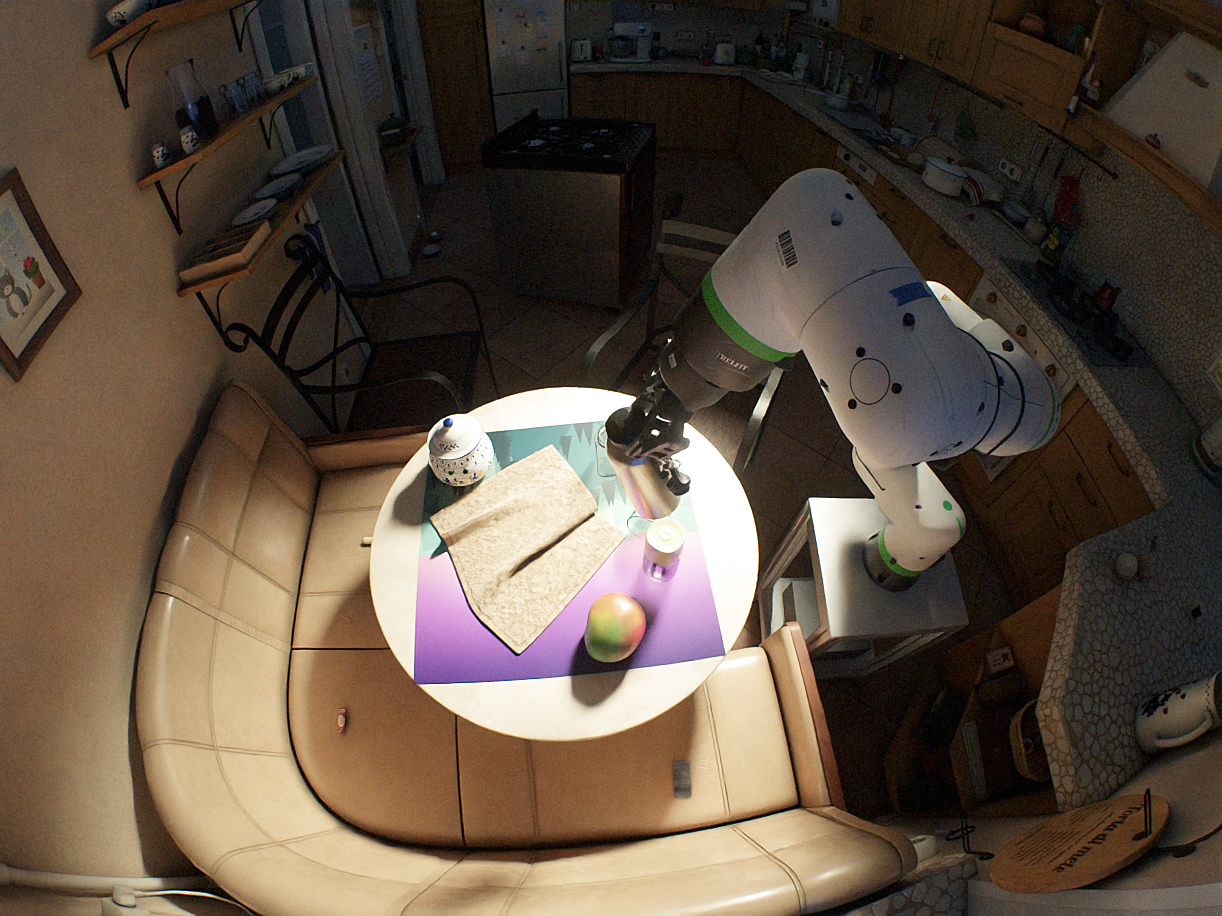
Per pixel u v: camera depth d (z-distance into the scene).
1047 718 0.587
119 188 0.597
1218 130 0.458
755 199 3.453
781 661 1.032
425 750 0.936
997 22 1.167
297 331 1.504
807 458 1.990
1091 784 0.470
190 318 0.925
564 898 0.537
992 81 1.330
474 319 2.506
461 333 1.756
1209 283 0.824
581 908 0.501
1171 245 0.955
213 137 0.737
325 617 1.108
